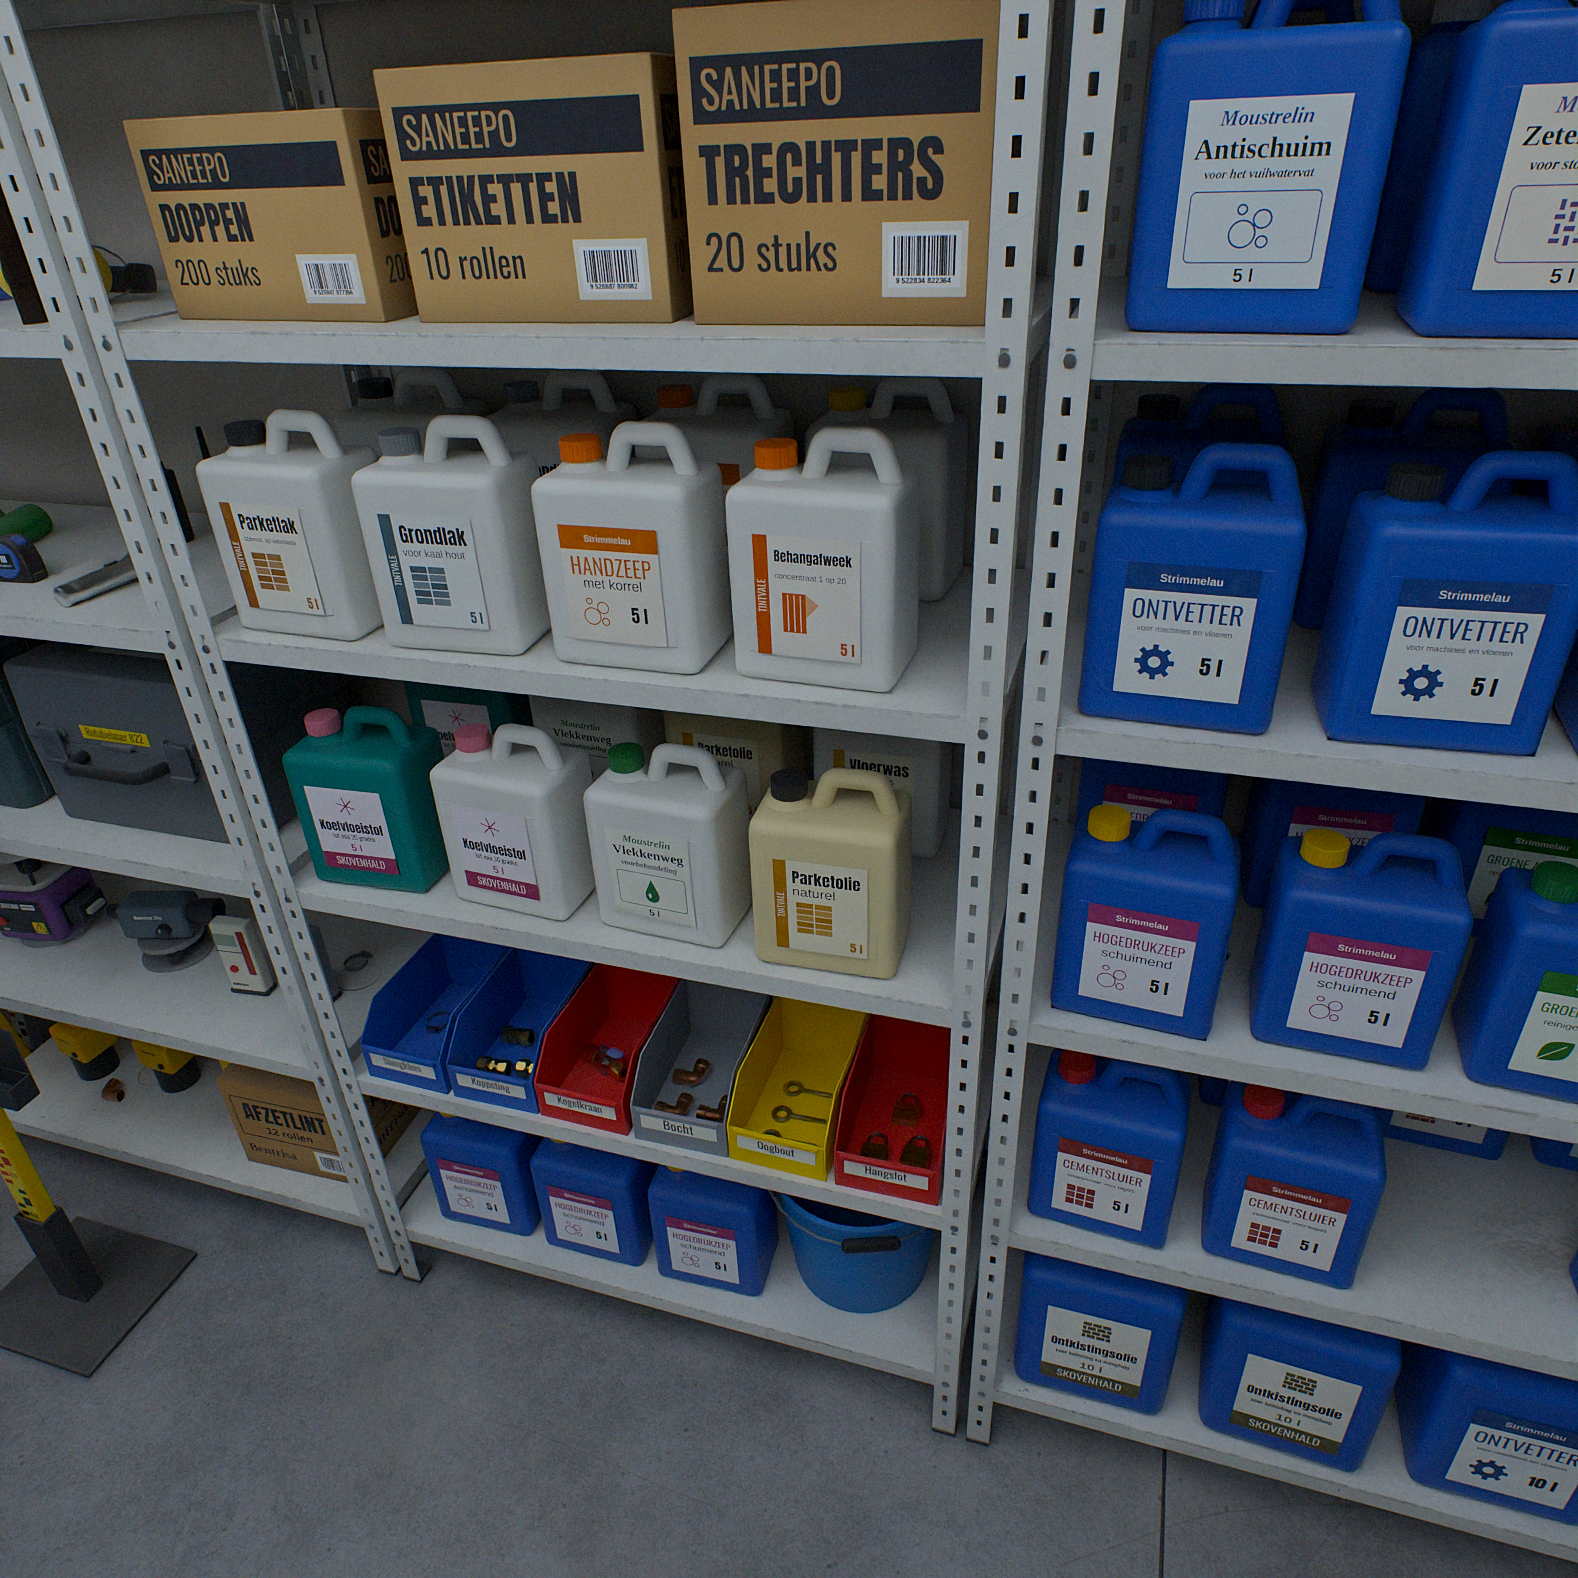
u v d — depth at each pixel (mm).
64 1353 1981
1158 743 1113
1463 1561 1627
